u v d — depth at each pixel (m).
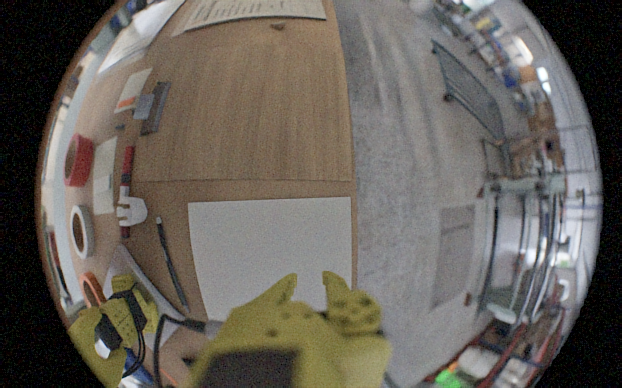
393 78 1.347
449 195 1.490
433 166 1.430
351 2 1.288
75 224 0.094
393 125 1.319
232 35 0.196
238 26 0.197
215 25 0.185
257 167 0.211
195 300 0.187
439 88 1.534
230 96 0.200
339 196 0.239
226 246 0.201
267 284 0.212
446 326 1.584
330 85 0.235
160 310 0.155
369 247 1.250
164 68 0.164
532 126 3.608
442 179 1.462
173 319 0.057
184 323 0.057
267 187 0.217
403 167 1.333
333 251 0.234
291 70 0.220
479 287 1.784
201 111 0.190
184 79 0.179
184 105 0.182
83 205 0.116
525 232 2.764
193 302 0.186
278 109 0.217
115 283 0.118
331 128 0.234
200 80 0.186
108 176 0.141
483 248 1.581
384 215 1.282
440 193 1.451
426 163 1.405
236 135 0.204
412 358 1.447
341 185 0.240
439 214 1.445
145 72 0.153
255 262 0.209
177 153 0.183
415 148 1.374
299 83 0.223
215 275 0.196
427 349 1.514
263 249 0.212
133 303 0.099
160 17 0.127
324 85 0.233
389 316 1.312
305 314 0.057
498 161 1.943
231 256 0.202
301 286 0.223
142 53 0.140
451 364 1.639
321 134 0.231
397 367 1.390
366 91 1.265
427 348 1.511
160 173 0.176
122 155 0.155
